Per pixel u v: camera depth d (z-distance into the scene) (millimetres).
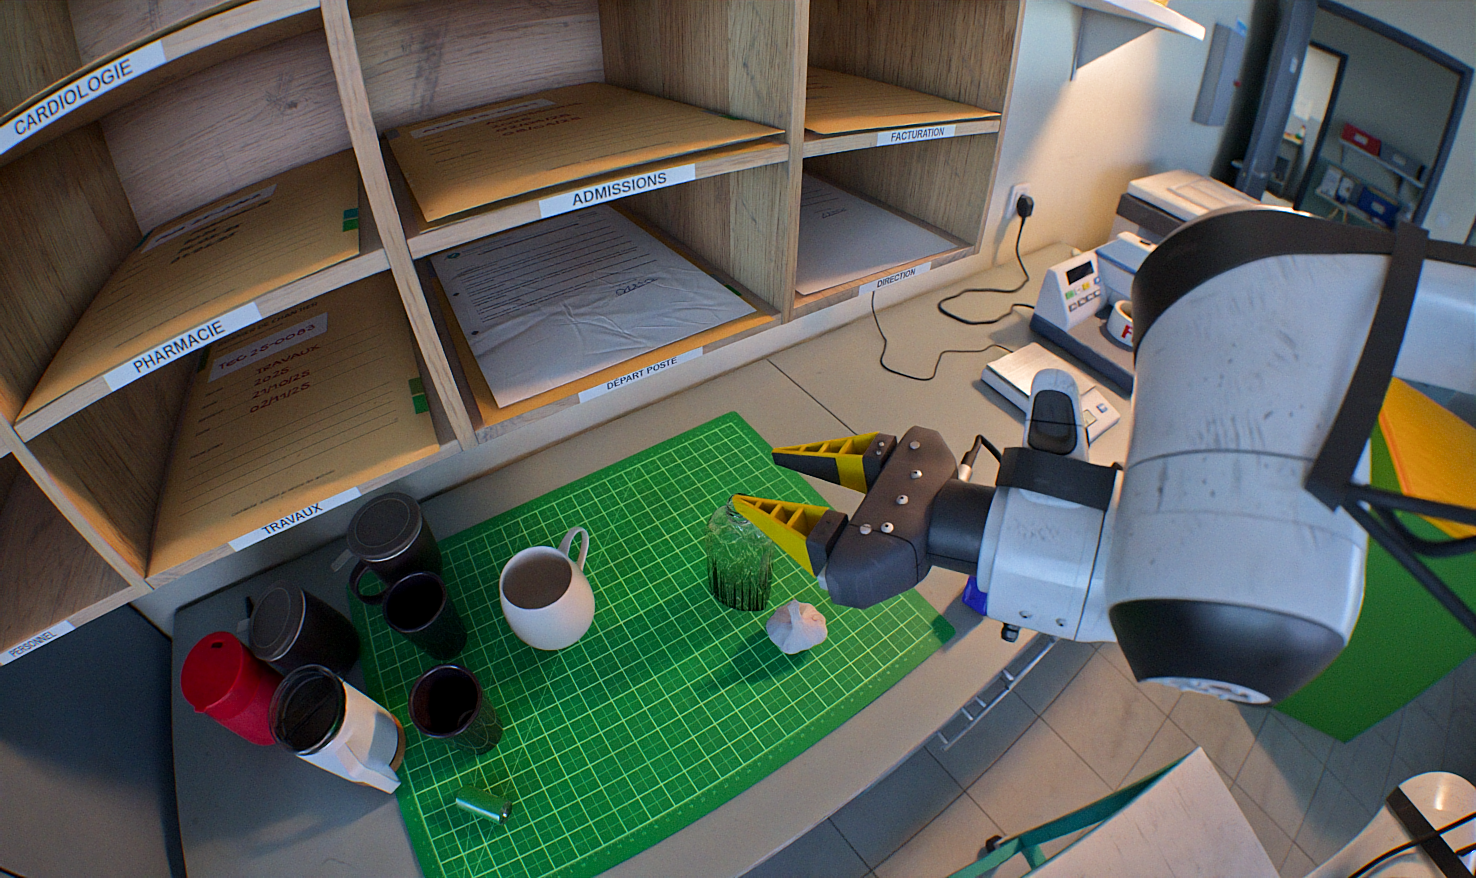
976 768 1183
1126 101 1218
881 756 486
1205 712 1180
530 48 496
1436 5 937
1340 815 809
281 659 444
